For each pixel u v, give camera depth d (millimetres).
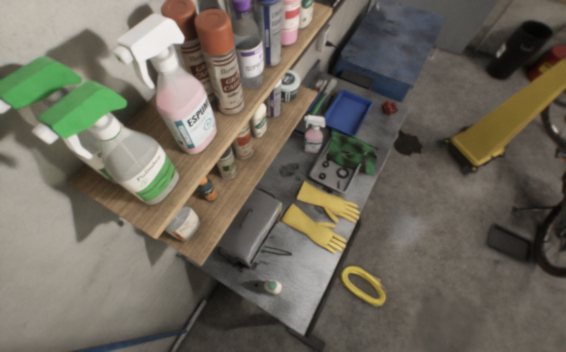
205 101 475
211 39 424
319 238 1184
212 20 423
